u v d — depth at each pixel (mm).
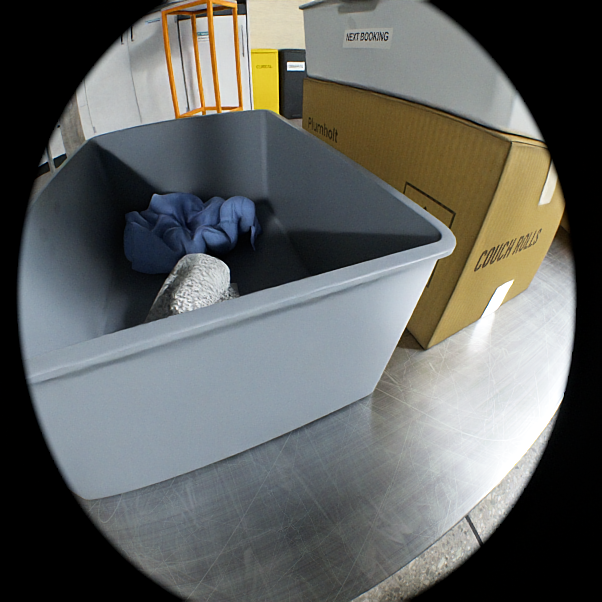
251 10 2073
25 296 179
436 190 241
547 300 372
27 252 189
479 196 200
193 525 186
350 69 307
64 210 274
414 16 193
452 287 249
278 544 180
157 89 1748
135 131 403
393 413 254
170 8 1219
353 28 275
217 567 167
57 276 241
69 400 108
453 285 248
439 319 275
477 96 171
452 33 167
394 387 274
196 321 105
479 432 237
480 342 315
